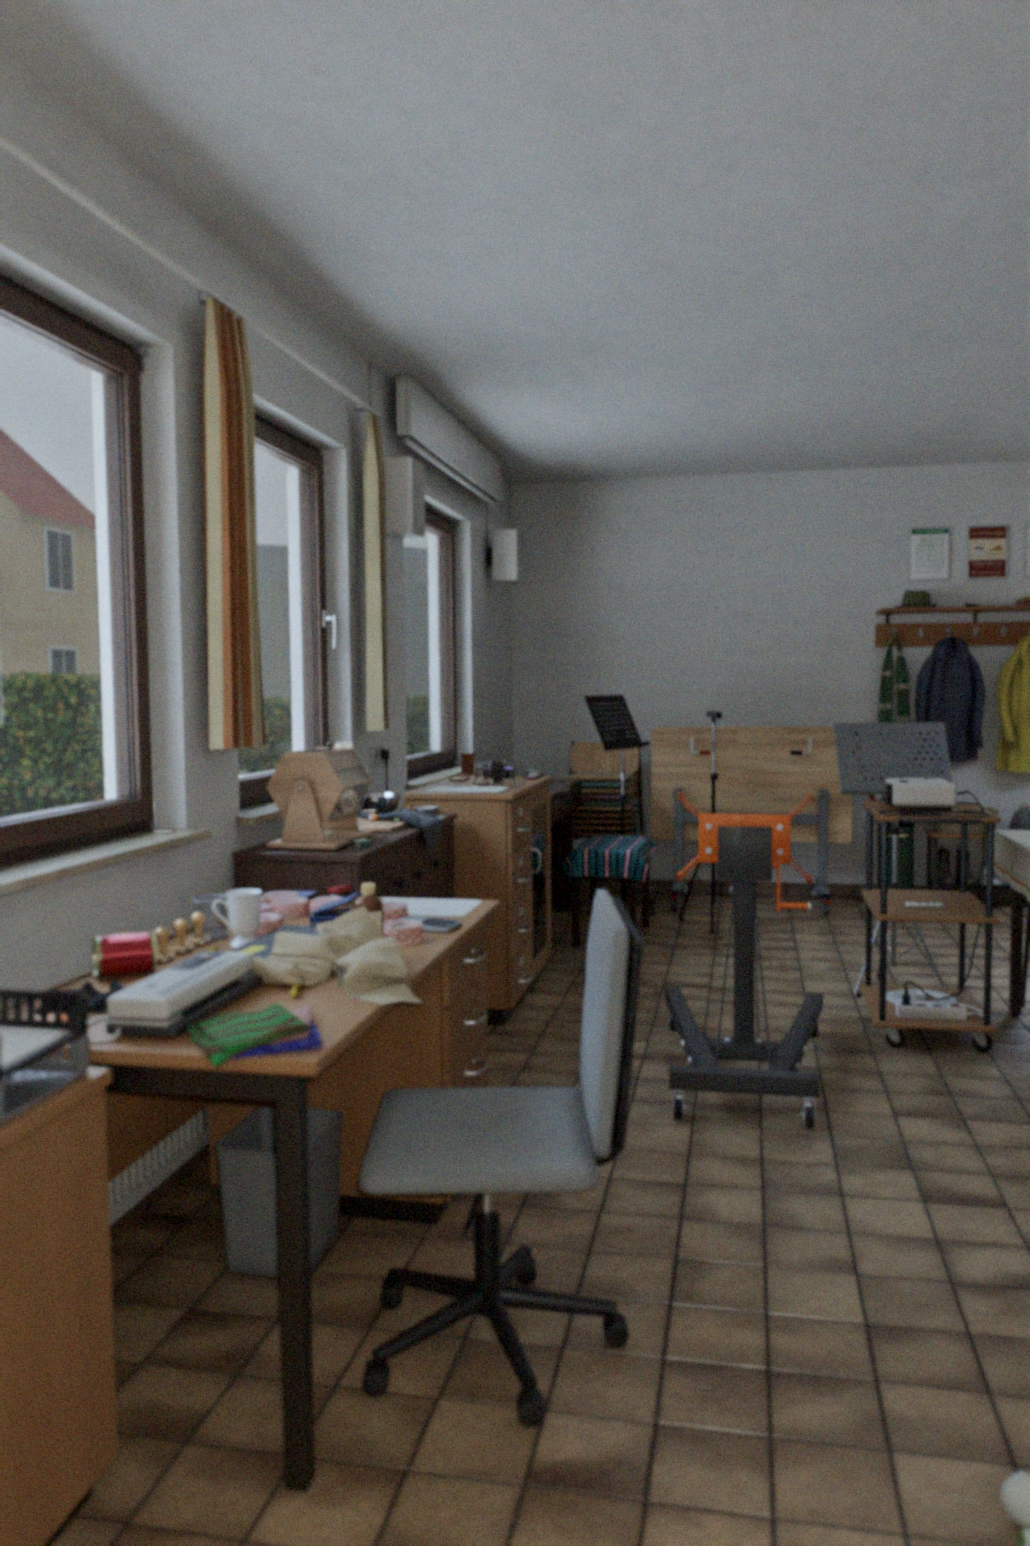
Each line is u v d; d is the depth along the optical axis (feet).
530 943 15.938
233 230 10.822
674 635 23.947
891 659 23.013
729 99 8.480
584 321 13.605
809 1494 6.204
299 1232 6.152
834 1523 5.988
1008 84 8.301
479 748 21.653
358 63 7.949
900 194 10.150
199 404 10.548
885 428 19.432
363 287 12.389
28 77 8.025
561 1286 8.379
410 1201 9.388
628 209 10.421
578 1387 7.169
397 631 16.546
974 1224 9.284
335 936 7.867
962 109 8.657
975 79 8.228
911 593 22.315
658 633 24.009
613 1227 9.285
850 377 16.186
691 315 13.418
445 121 8.774
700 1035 12.765
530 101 8.485
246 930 8.647
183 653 10.273
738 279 12.241
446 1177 6.800
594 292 12.607
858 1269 8.587
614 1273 8.558
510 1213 9.548
